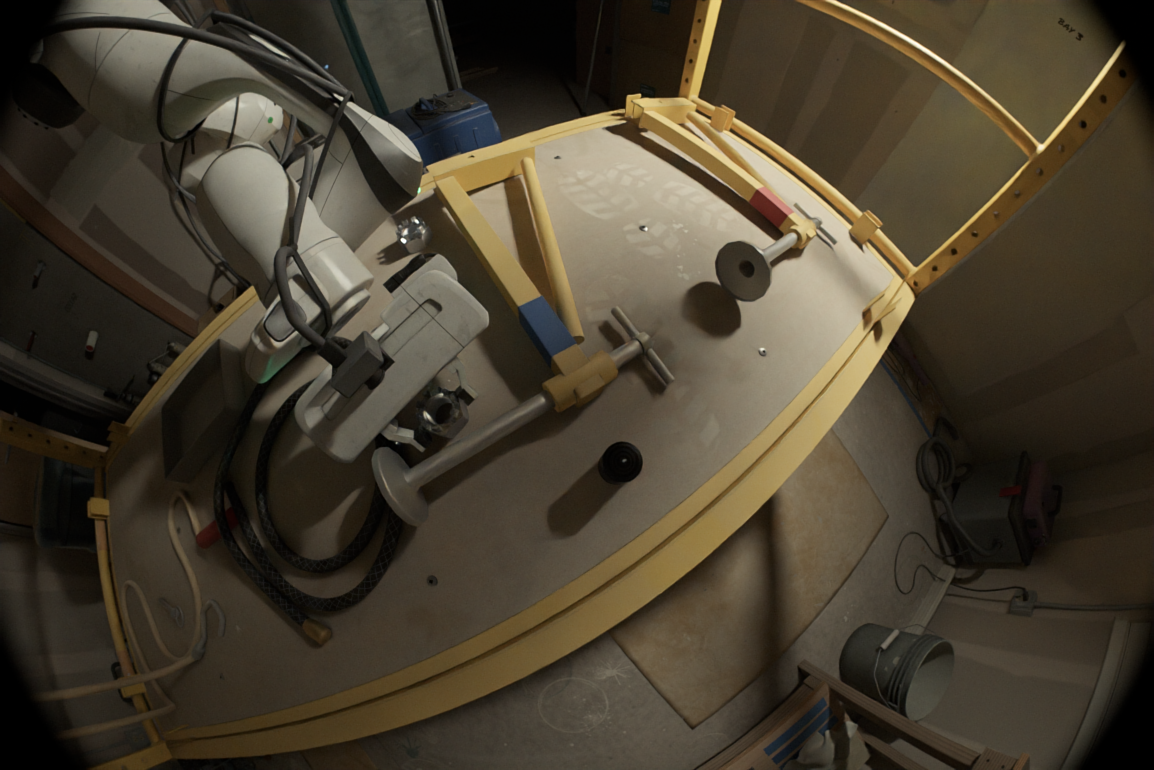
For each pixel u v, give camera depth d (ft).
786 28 2.602
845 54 2.243
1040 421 1.793
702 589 2.845
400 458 0.874
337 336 1.096
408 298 0.759
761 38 3.032
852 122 2.887
